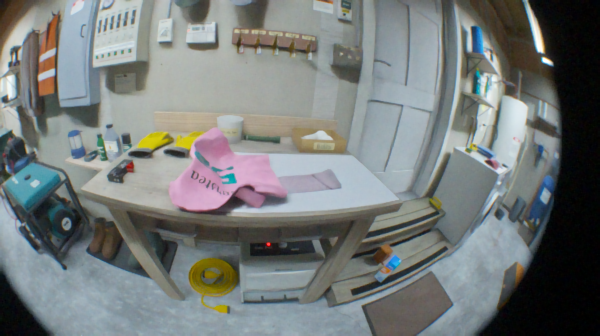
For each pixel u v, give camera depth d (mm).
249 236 454
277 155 665
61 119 753
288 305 734
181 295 670
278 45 741
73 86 613
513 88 788
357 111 874
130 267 767
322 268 604
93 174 915
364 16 700
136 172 461
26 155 682
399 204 400
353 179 522
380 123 1063
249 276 585
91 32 543
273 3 682
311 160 642
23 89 463
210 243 1168
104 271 654
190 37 685
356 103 859
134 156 544
